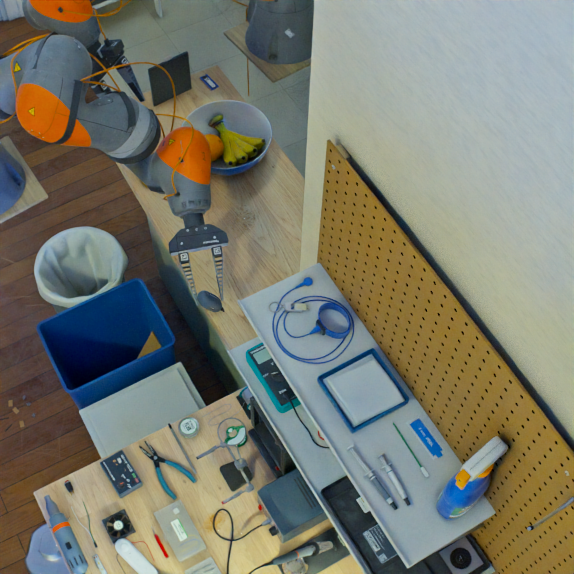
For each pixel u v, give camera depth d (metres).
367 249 1.328
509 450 1.170
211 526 1.871
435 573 1.417
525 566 1.292
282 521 1.792
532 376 1.067
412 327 1.300
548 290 0.949
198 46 3.835
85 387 2.358
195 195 1.909
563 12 0.722
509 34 0.808
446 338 1.204
